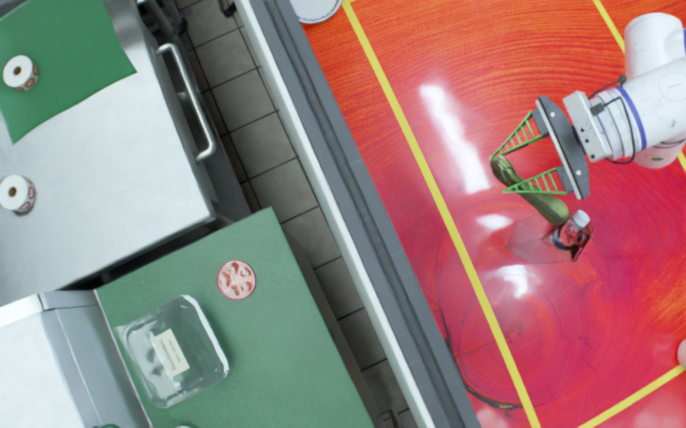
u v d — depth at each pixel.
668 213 1.004
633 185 1.012
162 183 0.823
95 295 0.804
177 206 0.818
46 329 0.618
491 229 0.988
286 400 0.775
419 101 1.025
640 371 0.950
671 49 0.651
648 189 1.011
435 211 0.991
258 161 1.763
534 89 1.038
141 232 0.810
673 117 0.549
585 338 0.959
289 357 0.786
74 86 0.845
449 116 1.022
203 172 0.957
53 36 0.861
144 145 0.833
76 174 0.822
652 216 1.002
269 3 0.461
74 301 0.727
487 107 1.028
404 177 1.000
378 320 0.445
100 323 0.779
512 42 1.054
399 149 1.008
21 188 0.787
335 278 1.708
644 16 0.685
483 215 0.992
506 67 1.044
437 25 1.054
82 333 0.708
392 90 1.027
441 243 0.981
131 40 0.863
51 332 0.627
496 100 1.031
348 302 1.696
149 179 0.824
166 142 0.834
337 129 0.433
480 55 1.046
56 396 0.596
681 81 0.538
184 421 0.764
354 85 1.027
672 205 1.008
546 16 1.068
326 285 1.703
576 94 0.551
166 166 0.828
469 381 0.941
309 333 0.793
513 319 0.962
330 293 1.700
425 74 1.035
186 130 0.966
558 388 0.942
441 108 1.024
